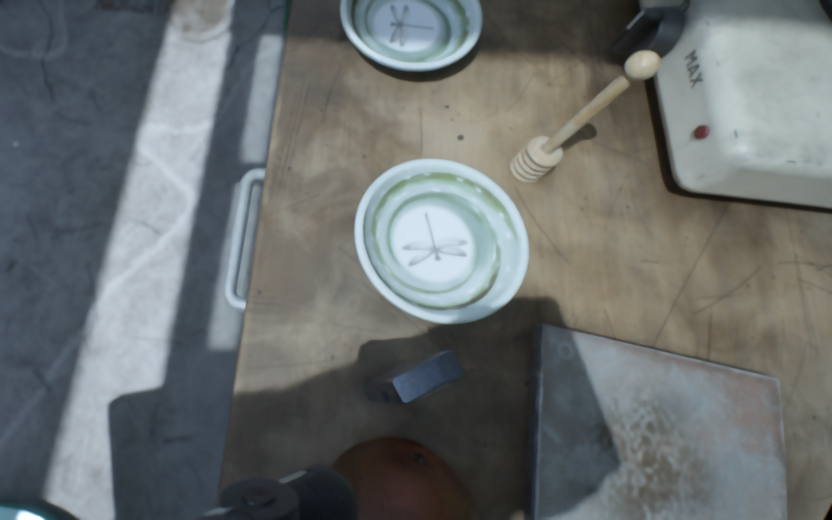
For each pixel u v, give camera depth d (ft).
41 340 3.746
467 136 1.029
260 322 0.901
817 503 0.757
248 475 0.808
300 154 1.027
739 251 0.918
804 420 0.806
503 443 0.812
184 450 3.427
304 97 1.079
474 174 0.914
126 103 4.525
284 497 0.351
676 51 0.937
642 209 0.956
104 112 4.497
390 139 1.033
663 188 0.970
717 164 0.825
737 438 0.767
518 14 1.145
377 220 0.925
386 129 1.042
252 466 0.813
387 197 0.937
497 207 0.906
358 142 1.033
